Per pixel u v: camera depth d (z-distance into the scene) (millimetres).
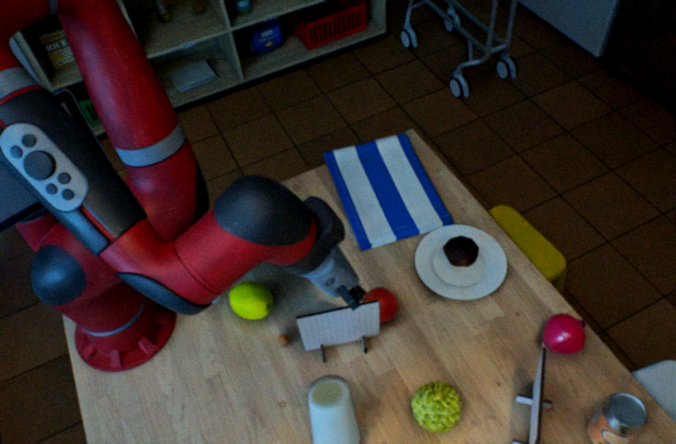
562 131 2754
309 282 1221
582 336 1031
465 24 3385
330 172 1420
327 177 1413
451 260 1162
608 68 3032
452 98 2966
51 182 608
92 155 635
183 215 916
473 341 1108
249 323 1168
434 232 1260
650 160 2595
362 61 3224
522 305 1150
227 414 1050
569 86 2961
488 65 3120
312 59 3212
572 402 1020
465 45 3252
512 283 1184
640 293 2169
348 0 3321
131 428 1046
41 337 2232
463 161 2673
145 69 789
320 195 1377
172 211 902
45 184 609
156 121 825
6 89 600
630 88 2918
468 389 1048
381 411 1034
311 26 3077
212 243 636
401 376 1073
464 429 1003
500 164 2645
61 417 2019
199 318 1183
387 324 1144
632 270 2236
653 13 2604
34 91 616
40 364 2158
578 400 1021
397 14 3504
